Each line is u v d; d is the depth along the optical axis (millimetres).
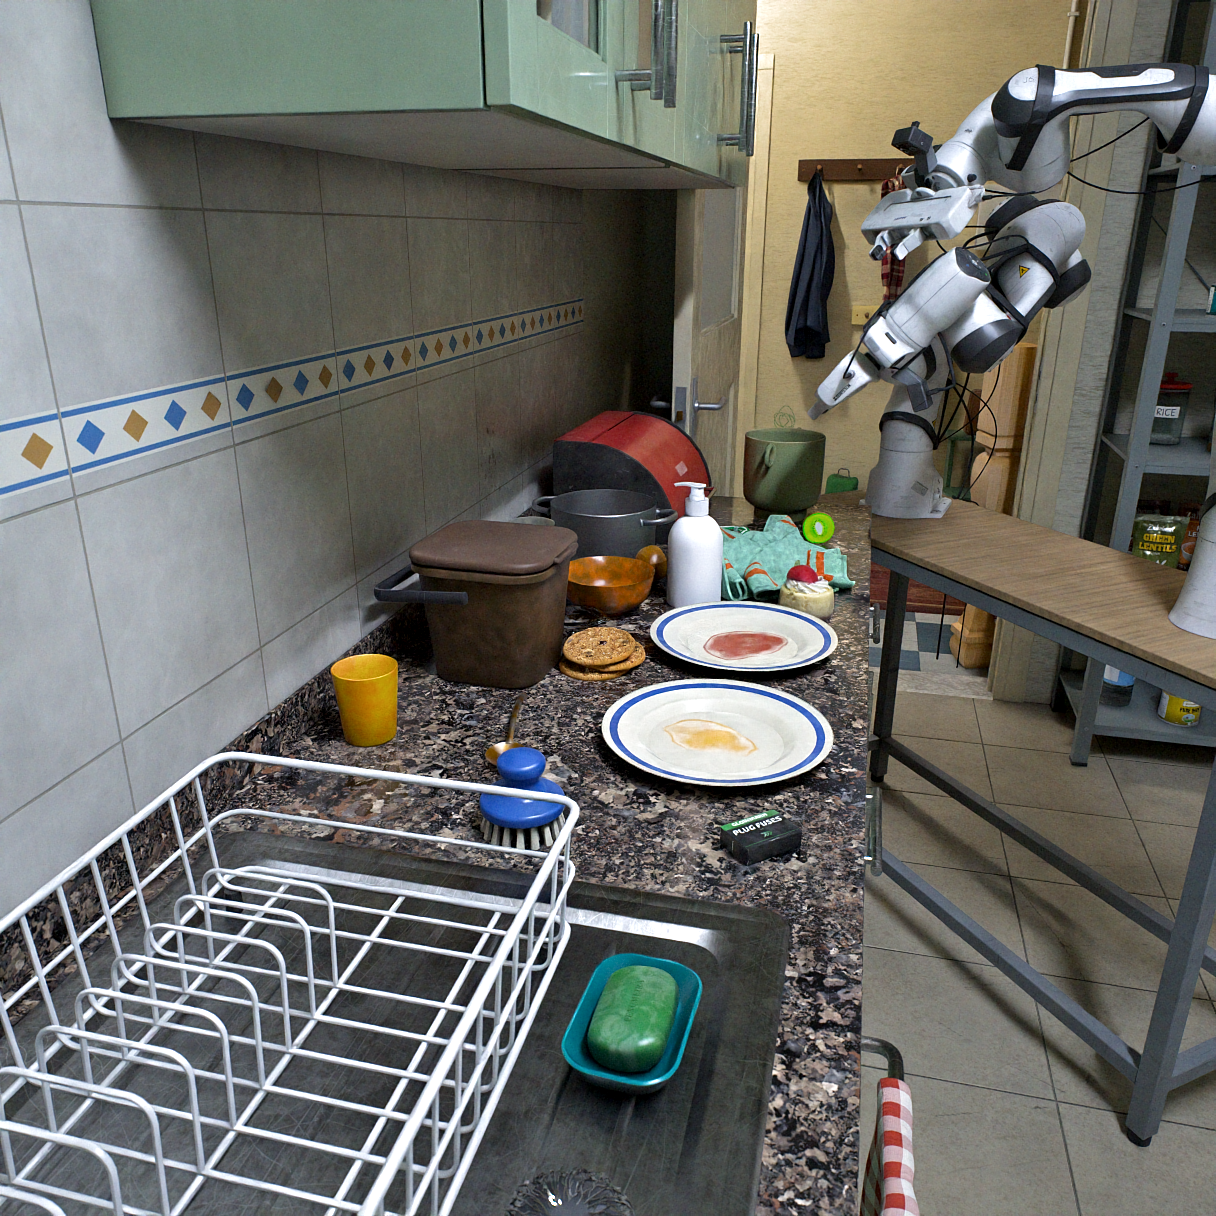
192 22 694
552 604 1185
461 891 815
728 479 3022
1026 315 1572
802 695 1168
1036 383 2890
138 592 808
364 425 1153
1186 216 2288
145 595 817
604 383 2243
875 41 4416
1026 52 4297
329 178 1033
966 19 4308
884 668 2594
